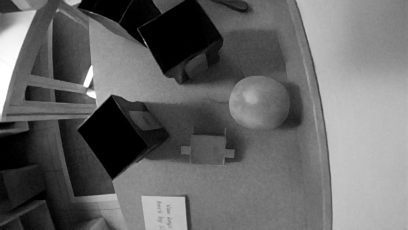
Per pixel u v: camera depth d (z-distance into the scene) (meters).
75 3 1.228
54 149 1.252
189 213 0.318
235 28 0.311
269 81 0.241
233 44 0.311
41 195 1.265
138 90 0.317
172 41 0.285
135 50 0.316
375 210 0.152
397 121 0.120
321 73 0.229
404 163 0.115
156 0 0.314
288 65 0.293
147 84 0.316
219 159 0.285
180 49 0.311
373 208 0.155
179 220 0.312
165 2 0.313
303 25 0.243
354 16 0.144
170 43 0.287
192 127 0.295
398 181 0.122
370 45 0.135
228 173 0.315
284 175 0.312
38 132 1.255
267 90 0.234
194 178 0.317
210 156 0.286
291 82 0.296
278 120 0.244
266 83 0.238
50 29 1.238
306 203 0.306
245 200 0.315
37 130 1.255
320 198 0.250
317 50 0.225
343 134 0.204
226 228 0.316
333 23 0.178
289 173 0.312
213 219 0.317
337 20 0.170
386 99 0.130
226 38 0.311
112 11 0.274
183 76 0.272
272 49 0.310
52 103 0.490
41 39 0.346
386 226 0.134
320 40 0.212
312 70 0.239
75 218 1.257
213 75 0.313
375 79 0.139
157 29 0.233
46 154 1.256
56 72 1.238
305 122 0.272
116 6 0.277
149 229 0.313
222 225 0.317
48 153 1.255
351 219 0.196
